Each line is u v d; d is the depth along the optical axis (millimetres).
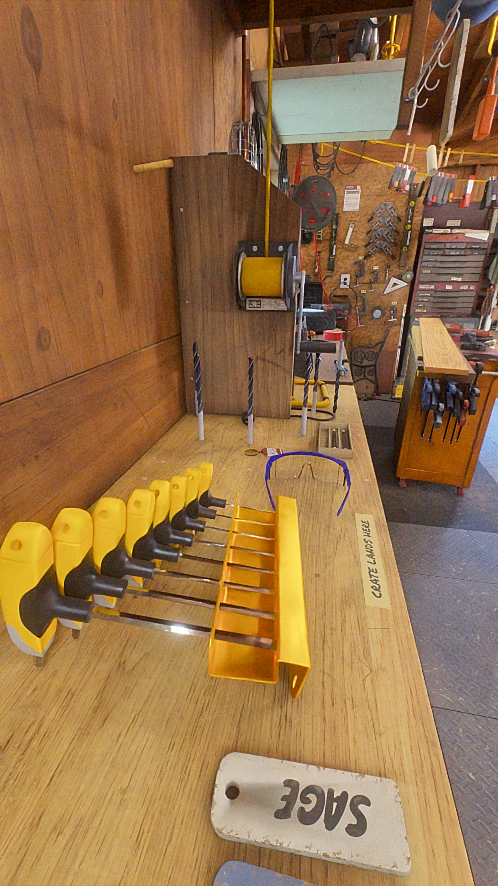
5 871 253
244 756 306
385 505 2230
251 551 460
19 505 489
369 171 3586
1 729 330
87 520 344
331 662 388
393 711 346
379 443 3054
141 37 689
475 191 4126
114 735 326
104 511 372
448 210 4010
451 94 594
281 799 281
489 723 1152
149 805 284
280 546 455
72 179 538
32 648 350
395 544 1907
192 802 286
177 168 842
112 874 252
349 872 254
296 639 343
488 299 3824
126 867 255
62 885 247
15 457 476
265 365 989
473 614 1519
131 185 694
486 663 1329
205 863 257
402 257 3803
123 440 741
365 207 3707
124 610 446
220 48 1123
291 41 1942
